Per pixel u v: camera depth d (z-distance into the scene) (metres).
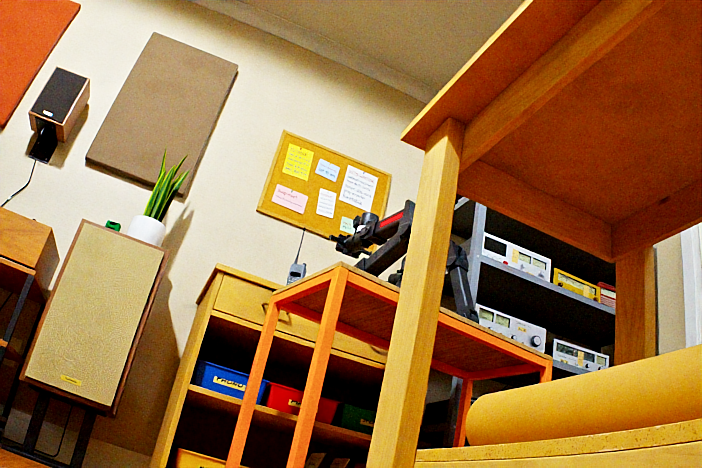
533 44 0.856
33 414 1.731
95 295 1.842
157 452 1.847
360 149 2.993
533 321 3.021
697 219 1.014
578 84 0.908
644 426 0.518
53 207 2.238
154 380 2.169
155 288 1.958
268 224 2.625
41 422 1.736
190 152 2.544
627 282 1.172
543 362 1.829
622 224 1.225
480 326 1.706
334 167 2.868
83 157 2.369
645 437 0.436
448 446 2.066
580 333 3.058
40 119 2.169
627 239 1.193
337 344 1.992
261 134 2.783
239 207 2.596
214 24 2.912
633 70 0.847
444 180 0.993
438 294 0.902
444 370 2.082
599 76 0.879
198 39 2.837
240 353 2.275
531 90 0.864
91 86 2.500
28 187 2.218
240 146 2.712
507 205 1.142
